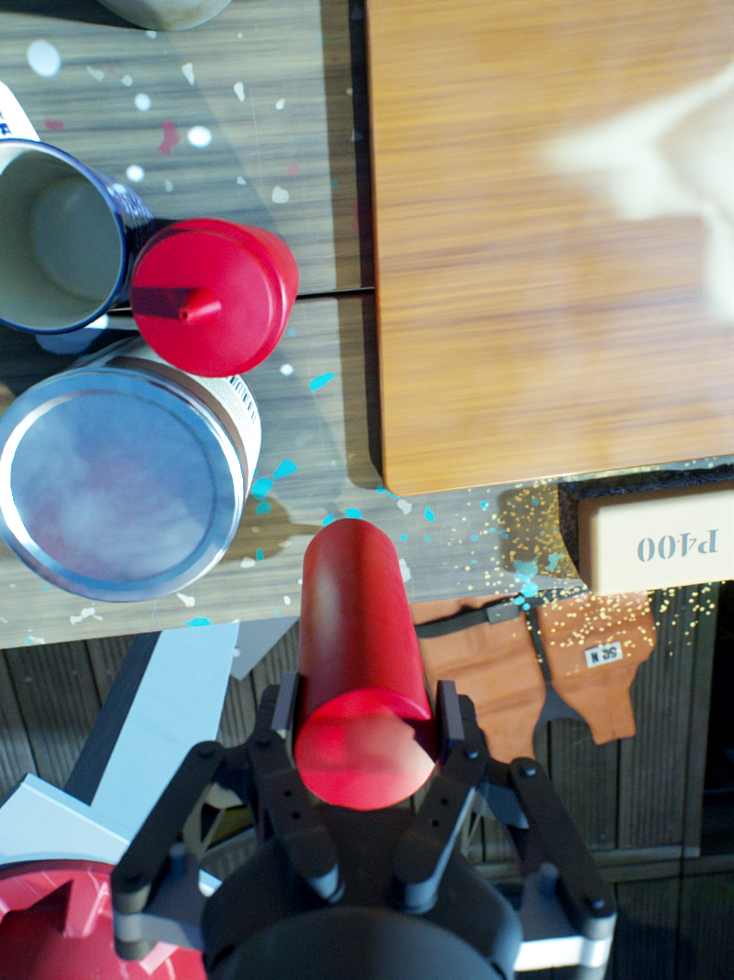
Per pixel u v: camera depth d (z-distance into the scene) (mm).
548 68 370
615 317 414
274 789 220
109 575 333
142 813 631
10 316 325
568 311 411
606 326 415
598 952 196
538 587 485
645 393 430
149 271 237
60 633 474
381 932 157
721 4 366
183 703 783
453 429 430
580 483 461
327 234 402
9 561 455
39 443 311
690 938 1724
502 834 1591
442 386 421
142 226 356
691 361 425
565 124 379
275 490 450
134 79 373
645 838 1617
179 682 806
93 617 471
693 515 438
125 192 353
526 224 394
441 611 1303
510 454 437
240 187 392
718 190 395
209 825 237
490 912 192
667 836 1619
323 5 367
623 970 1746
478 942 185
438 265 398
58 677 1392
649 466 460
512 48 366
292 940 158
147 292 239
